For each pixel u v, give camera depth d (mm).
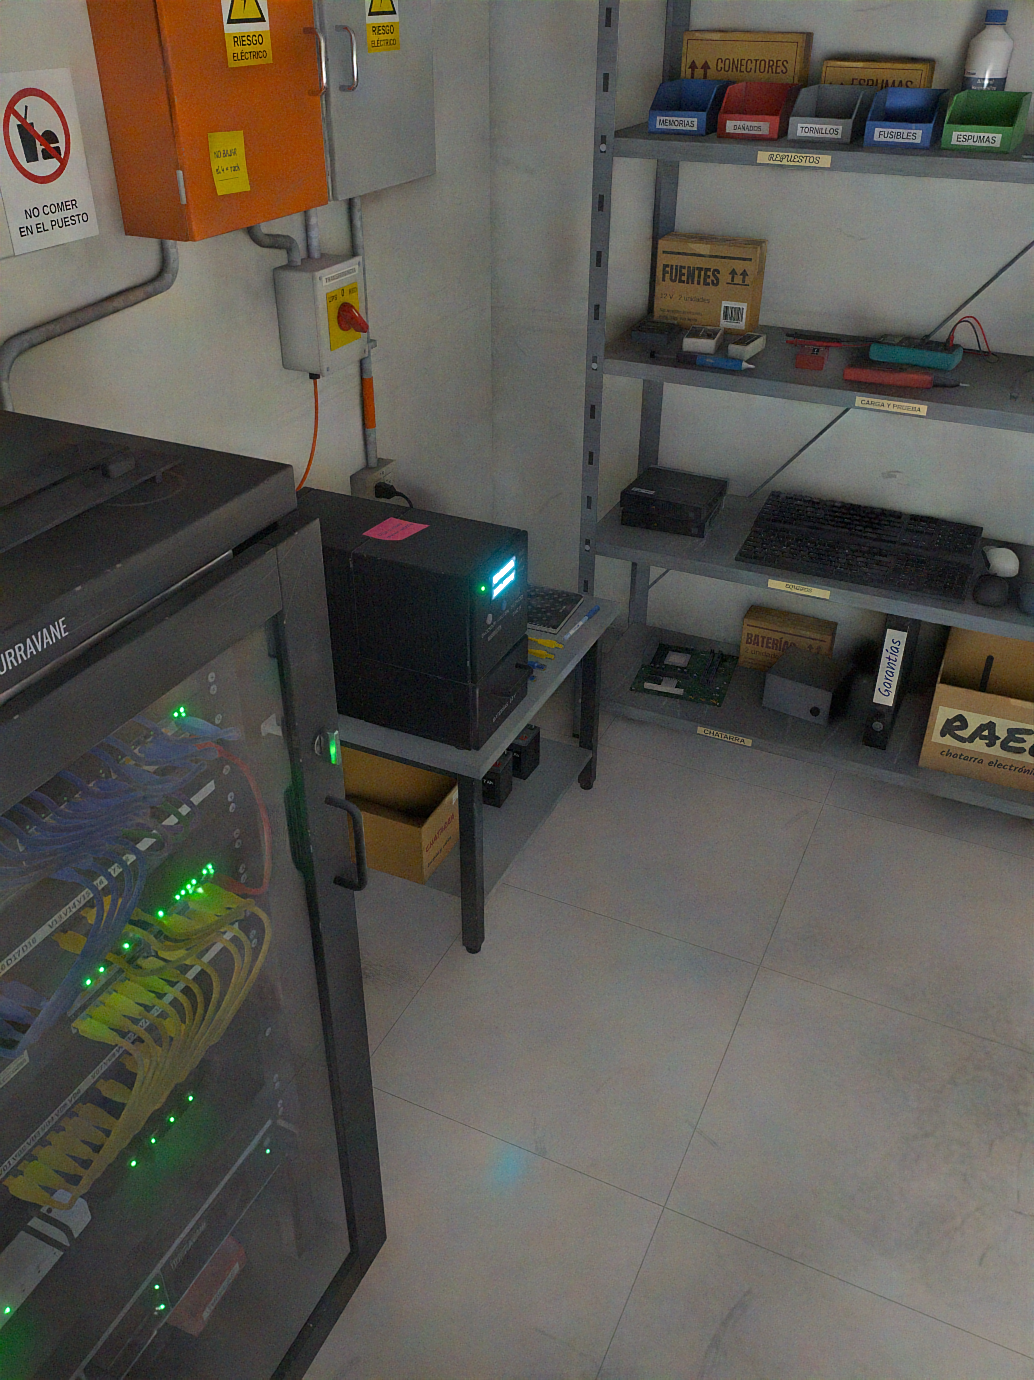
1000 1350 1478
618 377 2612
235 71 1551
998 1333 1497
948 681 2536
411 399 2428
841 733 2459
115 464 877
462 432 2678
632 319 2532
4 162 1396
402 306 2310
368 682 1848
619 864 2279
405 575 1709
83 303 1561
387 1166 1703
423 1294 1539
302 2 1642
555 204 2483
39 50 1407
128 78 1479
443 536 1780
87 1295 1084
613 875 2251
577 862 2284
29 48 1394
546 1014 1952
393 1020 1940
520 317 2644
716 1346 1482
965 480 2391
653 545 2365
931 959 2062
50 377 1539
